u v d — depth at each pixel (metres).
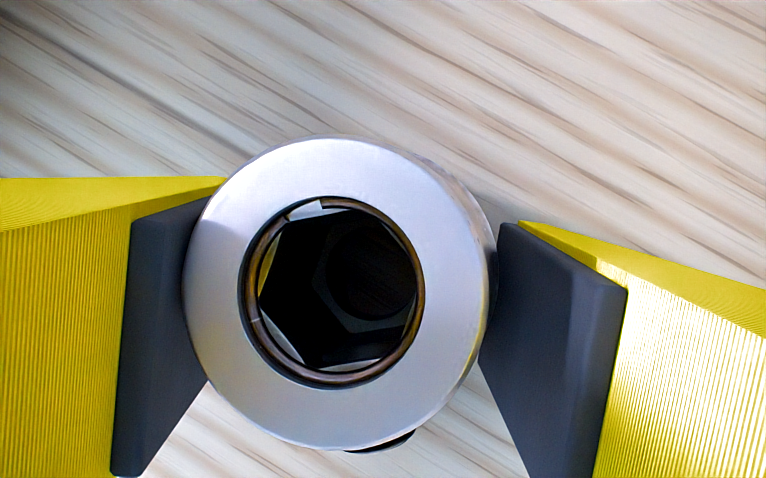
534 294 0.054
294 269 0.052
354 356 0.051
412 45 0.079
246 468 0.082
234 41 0.081
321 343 0.051
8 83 0.085
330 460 0.081
